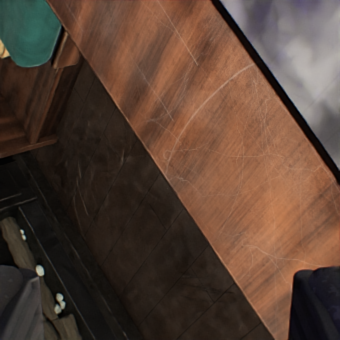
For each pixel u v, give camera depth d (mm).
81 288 2120
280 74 287
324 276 88
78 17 430
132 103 408
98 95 1847
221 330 1693
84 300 2099
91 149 1960
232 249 370
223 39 330
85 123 1946
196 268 1704
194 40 347
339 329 77
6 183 2211
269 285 354
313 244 320
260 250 352
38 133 2017
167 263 1806
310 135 303
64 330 2073
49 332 2060
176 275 1787
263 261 352
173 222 1729
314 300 85
